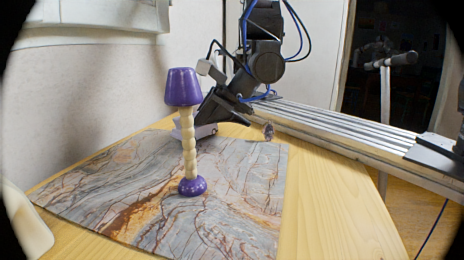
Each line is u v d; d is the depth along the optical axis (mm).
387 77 685
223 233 225
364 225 237
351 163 381
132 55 515
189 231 227
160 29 538
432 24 5317
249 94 432
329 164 377
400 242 209
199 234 223
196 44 843
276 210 260
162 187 301
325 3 920
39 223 182
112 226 227
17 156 282
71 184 297
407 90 5494
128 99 523
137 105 559
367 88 2926
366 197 287
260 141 465
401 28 6222
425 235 1063
